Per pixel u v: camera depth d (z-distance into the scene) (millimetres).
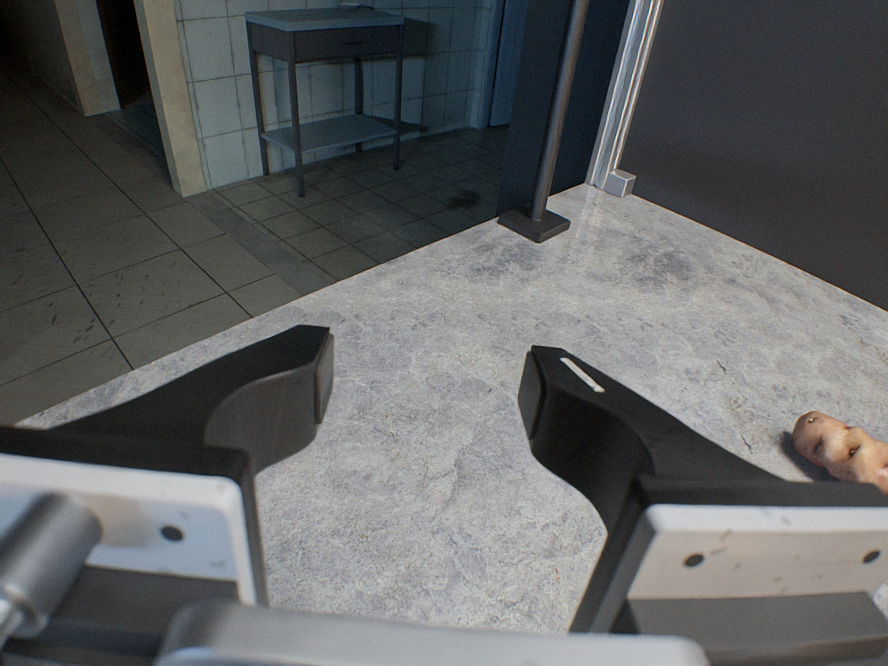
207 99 2155
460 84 3210
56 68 3266
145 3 1770
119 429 77
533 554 274
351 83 2642
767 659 61
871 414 384
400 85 2443
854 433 311
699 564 62
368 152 2908
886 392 408
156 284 1769
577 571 268
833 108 475
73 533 51
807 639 60
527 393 127
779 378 409
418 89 2989
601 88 740
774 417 372
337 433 326
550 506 298
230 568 59
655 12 548
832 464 313
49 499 52
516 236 553
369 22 2138
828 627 62
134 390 336
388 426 334
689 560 62
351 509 285
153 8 1799
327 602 244
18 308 1602
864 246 507
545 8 743
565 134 817
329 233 2140
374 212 2324
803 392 398
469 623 243
